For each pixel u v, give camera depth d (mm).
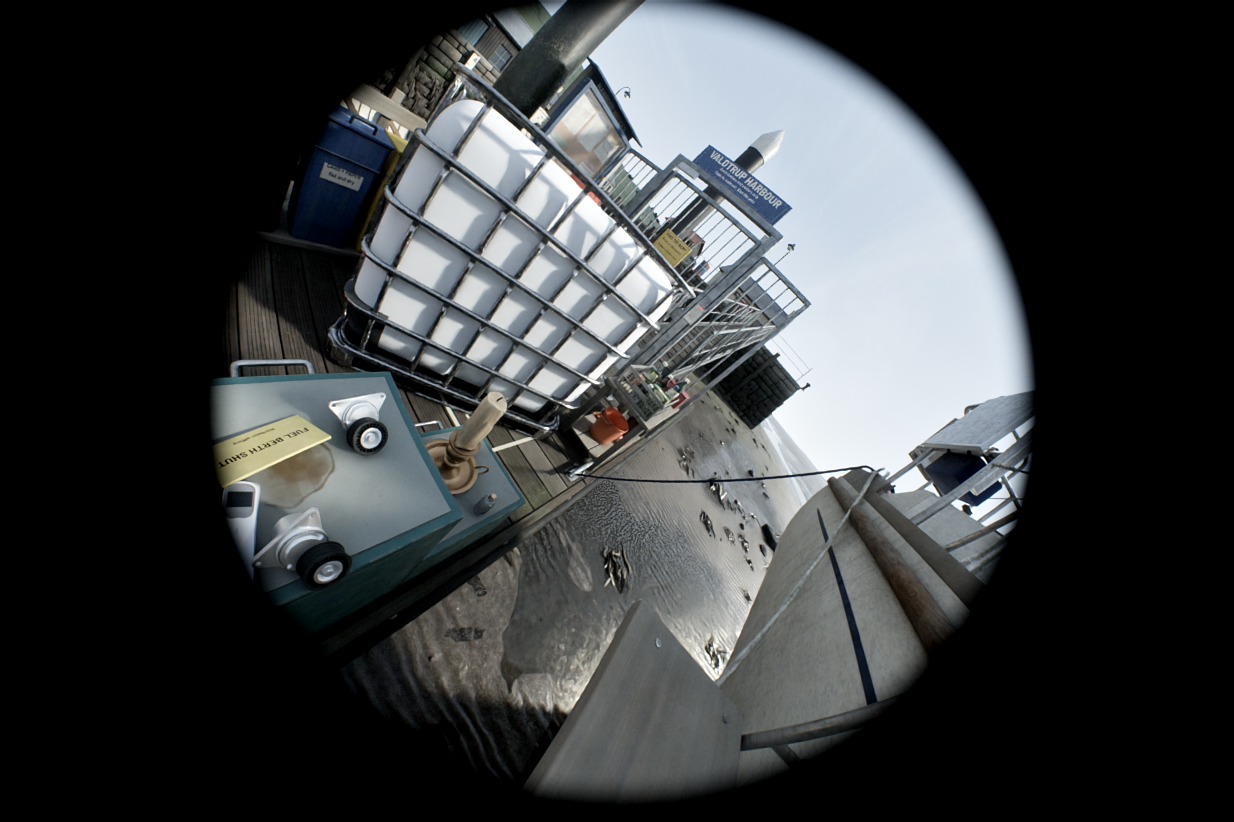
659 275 1188
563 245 929
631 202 2467
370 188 1144
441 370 1178
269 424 292
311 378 387
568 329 1208
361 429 371
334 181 986
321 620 397
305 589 234
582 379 1411
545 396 1402
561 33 1363
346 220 1179
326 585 247
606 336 1285
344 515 318
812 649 391
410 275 866
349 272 1282
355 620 573
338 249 1254
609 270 1067
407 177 688
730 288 2216
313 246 1131
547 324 1163
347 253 1303
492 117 656
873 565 463
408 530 376
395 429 462
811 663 363
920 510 678
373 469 390
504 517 913
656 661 236
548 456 1613
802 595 578
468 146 663
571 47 1450
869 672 265
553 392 1439
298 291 971
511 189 783
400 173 719
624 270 1094
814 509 1058
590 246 996
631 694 195
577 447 1879
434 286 920
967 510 718
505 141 696
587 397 2480
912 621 274
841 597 454
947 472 655
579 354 1316
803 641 430
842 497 858
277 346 791
